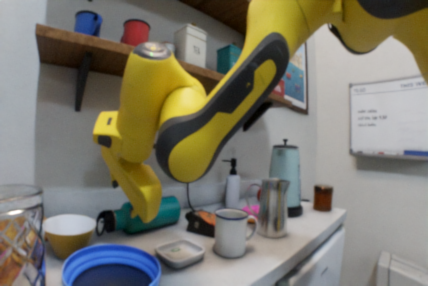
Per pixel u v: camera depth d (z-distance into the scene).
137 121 0.397
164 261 0.461
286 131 1.471
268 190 0.649
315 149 1.824
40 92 0.569
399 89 1.297
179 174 0.346
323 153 1.782
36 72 0.559
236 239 0.508
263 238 0.630
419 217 1.208
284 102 1.040
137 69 0.357
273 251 0.542
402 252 1.259
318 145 1.823
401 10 0.235
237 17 1.001
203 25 0.992
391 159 1.331
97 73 0.692
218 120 0.330
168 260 0.443
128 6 0.756
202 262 0.484
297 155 0.864
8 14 0.512
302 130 1.641
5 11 0.509
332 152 1.715
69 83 0.630
